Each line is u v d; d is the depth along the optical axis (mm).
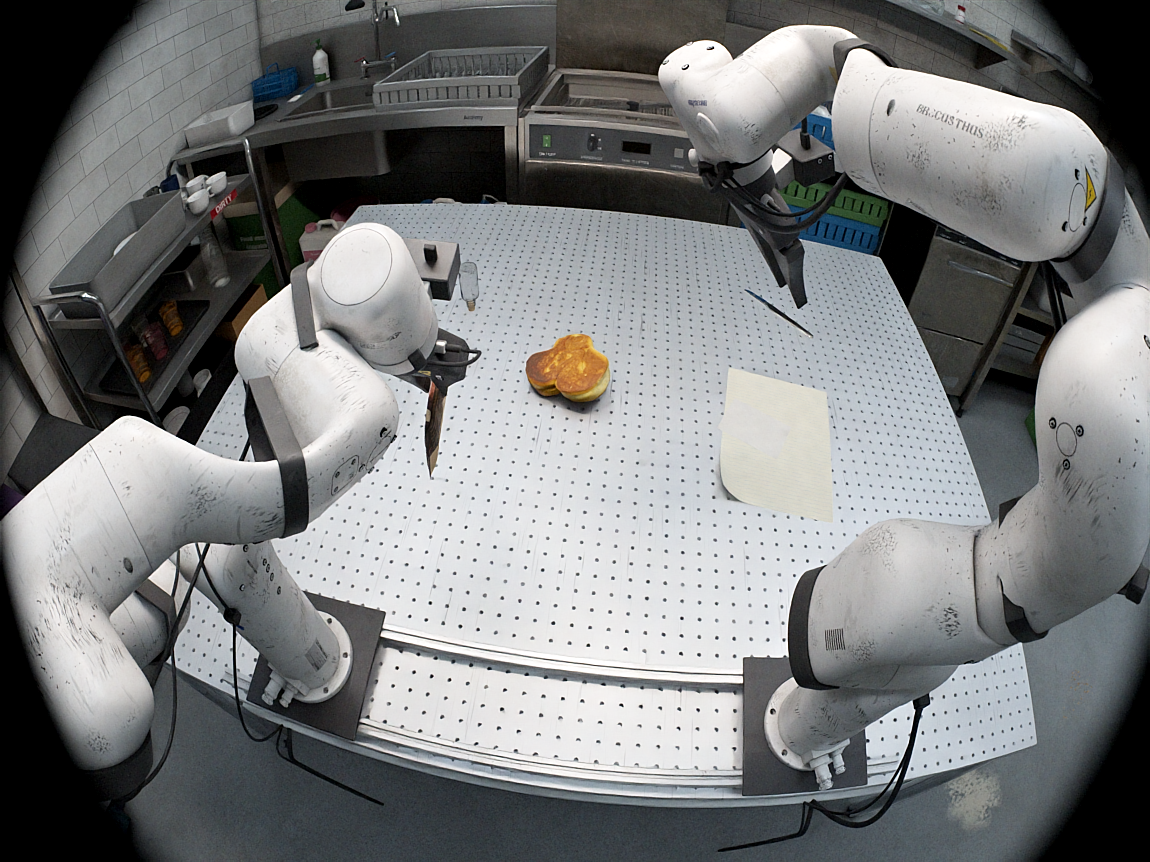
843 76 268
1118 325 149
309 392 320
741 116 368
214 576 390
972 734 584
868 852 1001
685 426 959
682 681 655
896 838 1012
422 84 1452
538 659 672
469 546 793
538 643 703
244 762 1083
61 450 933
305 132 1496
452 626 711
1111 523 145
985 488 1778
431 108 1457
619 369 1044
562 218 1421
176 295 1575
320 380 323
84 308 989
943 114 202
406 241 509
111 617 273
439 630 705
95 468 195
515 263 1267
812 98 377
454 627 710
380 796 1101
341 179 2288
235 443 890
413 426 935
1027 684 618
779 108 371
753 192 516
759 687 641
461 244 1323
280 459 273
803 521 838
